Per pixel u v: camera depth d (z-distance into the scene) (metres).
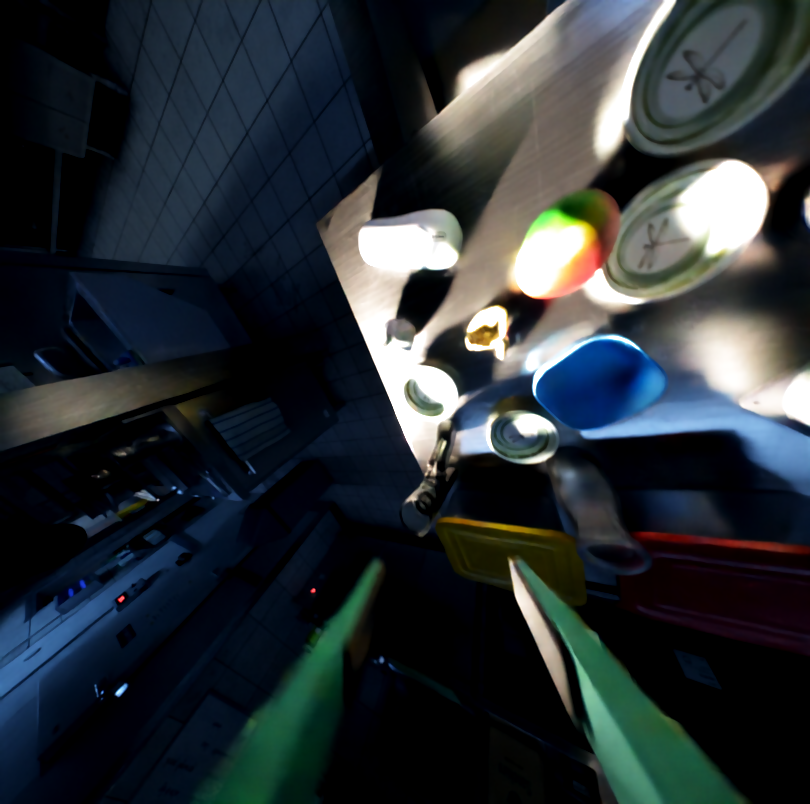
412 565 1.896
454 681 1.218
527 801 0.962
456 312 0.270
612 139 0.168
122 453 0.718
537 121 0.177
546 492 0.348
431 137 0.205
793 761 0.917
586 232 0.142
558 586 0.313
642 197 0.162
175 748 1.286
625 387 0.231
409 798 1.291
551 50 0.160
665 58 0.140
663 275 0.185
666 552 0.223
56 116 1.126
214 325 0.976
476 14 0.238
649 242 0.180
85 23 1.027
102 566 2.966
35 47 0.921
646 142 0.150
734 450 0.231
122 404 0.671
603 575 0.386
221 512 3.376
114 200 1.599
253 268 1.415
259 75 0.921
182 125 1.146
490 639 1.648
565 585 0.308
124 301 0.753
